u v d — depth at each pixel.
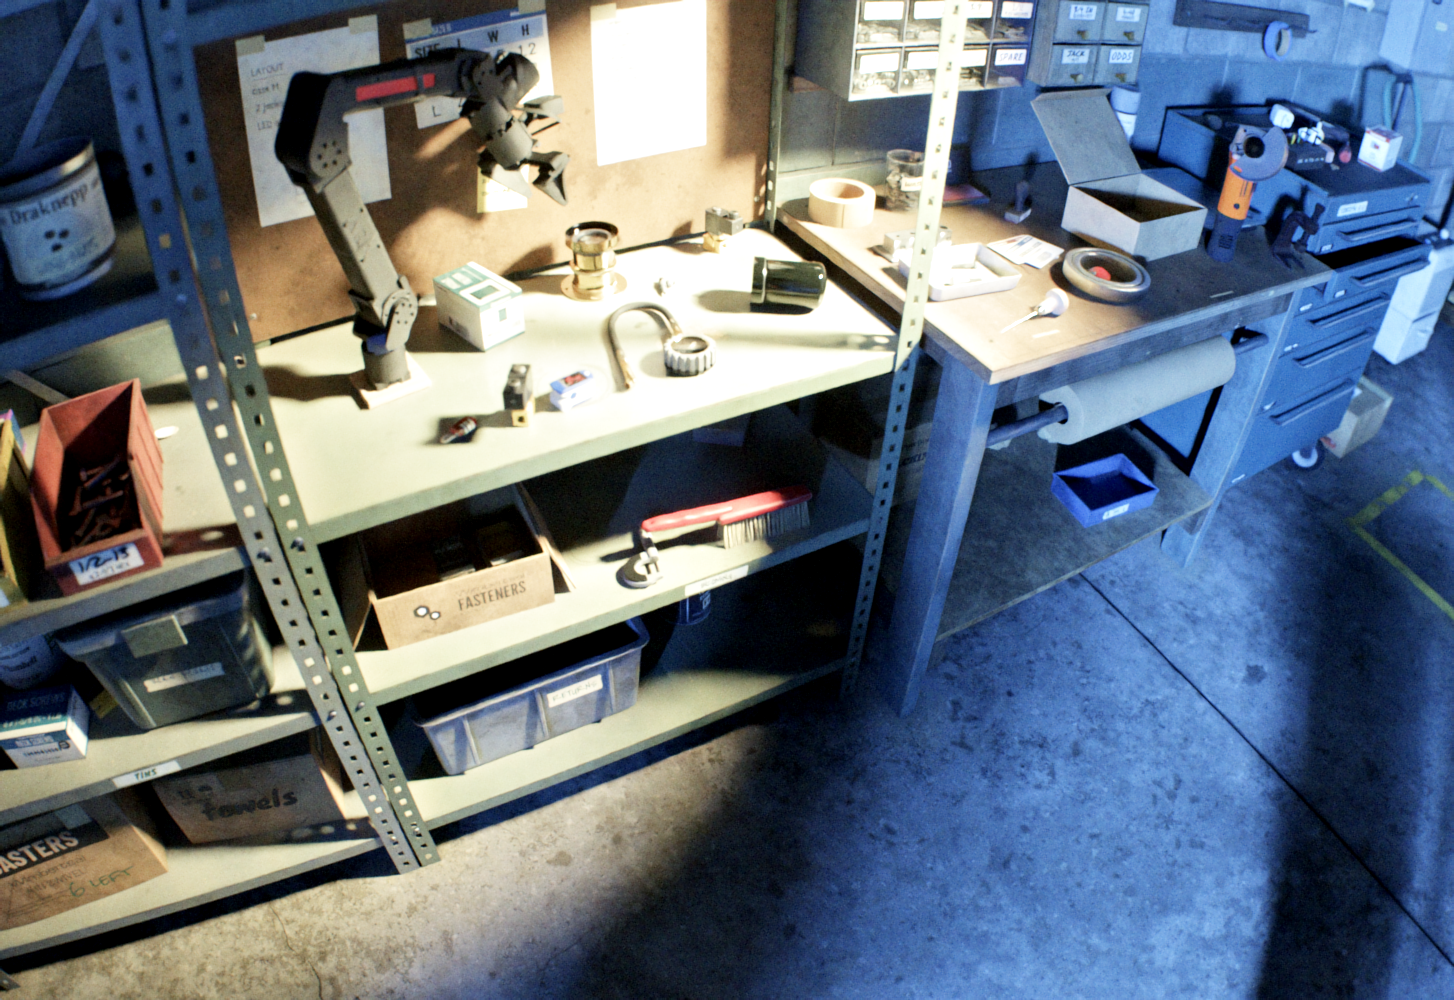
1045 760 1.792
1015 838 1.656
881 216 1.646
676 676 1.763
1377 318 2.159
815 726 1.853
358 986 1.371
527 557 1.470
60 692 1.107
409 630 1.313
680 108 1.455
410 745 1.607
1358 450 2.647
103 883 1.263
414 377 1.268
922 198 1.216
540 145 1.380
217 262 1.226
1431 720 1.823
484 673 1.738
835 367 1.335
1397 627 2.059
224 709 1.210
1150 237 1.547
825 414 2.002
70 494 1.040
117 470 1.103
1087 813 1.694
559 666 1.761
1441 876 1.503
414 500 1.110
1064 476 2.051
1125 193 1.715
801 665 1.793
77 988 1.256
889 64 1.405
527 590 1.370
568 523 1.542
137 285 0.809
